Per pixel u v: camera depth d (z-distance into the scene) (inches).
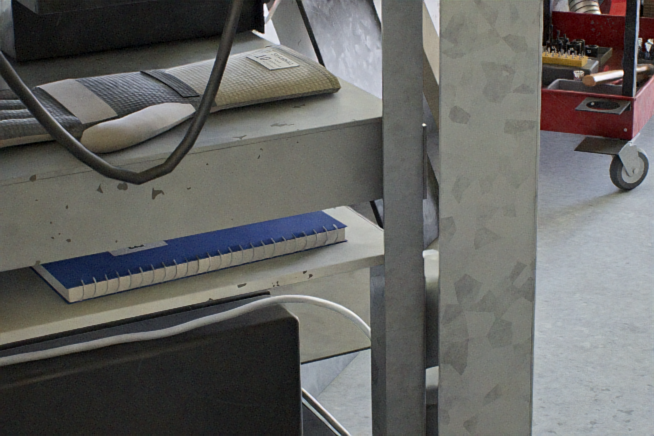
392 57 41.18
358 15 127.49
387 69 41.23
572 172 146.03
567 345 111.79
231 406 46.89
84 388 44.55
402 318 43.86
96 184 39.63
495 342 42.81
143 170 40.08
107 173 37.73
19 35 47.91
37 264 39.59
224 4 50.57
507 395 43.56
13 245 39.15
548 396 104.62
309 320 54.36
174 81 43.84
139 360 45.05
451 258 41.32
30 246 39.36
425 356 44.86
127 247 43.66
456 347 42.28
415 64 41.55
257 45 50.01
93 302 41.38
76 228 39.76
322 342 52.70
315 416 52.53
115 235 40.29
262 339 46.66
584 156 150.22
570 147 152.81
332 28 123.16
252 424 47.41
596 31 165.02
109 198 39.91
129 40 49.52
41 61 48.76
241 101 43.27
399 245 43.07
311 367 105.36
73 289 41.27
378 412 48.14
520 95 40.71
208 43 50.37
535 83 40.81
